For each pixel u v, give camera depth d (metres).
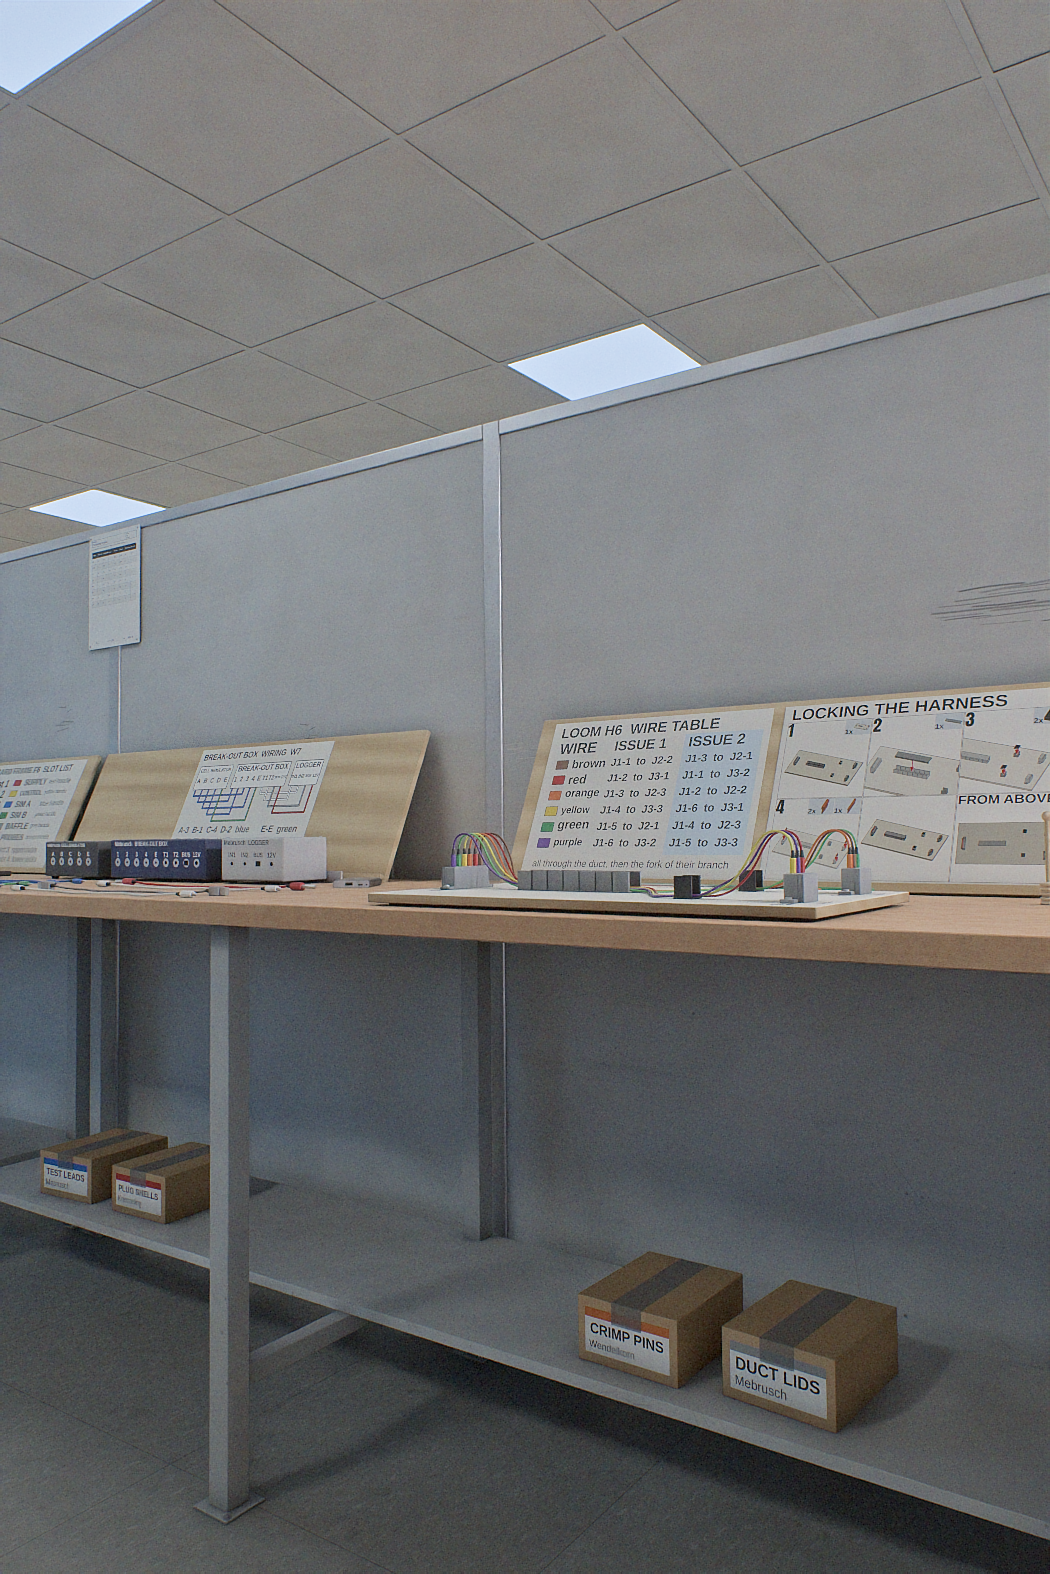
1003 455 1.683
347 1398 1.933
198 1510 1.615
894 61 2.469
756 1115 1.873
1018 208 3.057
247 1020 1.662
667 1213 1.961
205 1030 2.666
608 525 2.073
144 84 2.519
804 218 3.102
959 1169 1.687
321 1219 2.212
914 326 1.760
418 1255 2.019
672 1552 1.513
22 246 3.206
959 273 3.419
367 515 2.419
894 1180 1.741
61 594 3.057
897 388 1.776
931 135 2.735
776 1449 1.404
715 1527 1.566
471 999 2.113
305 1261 1.996
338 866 2.226
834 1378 1.413
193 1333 2.191
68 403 4.376
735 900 1.240
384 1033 2.346
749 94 2.575
